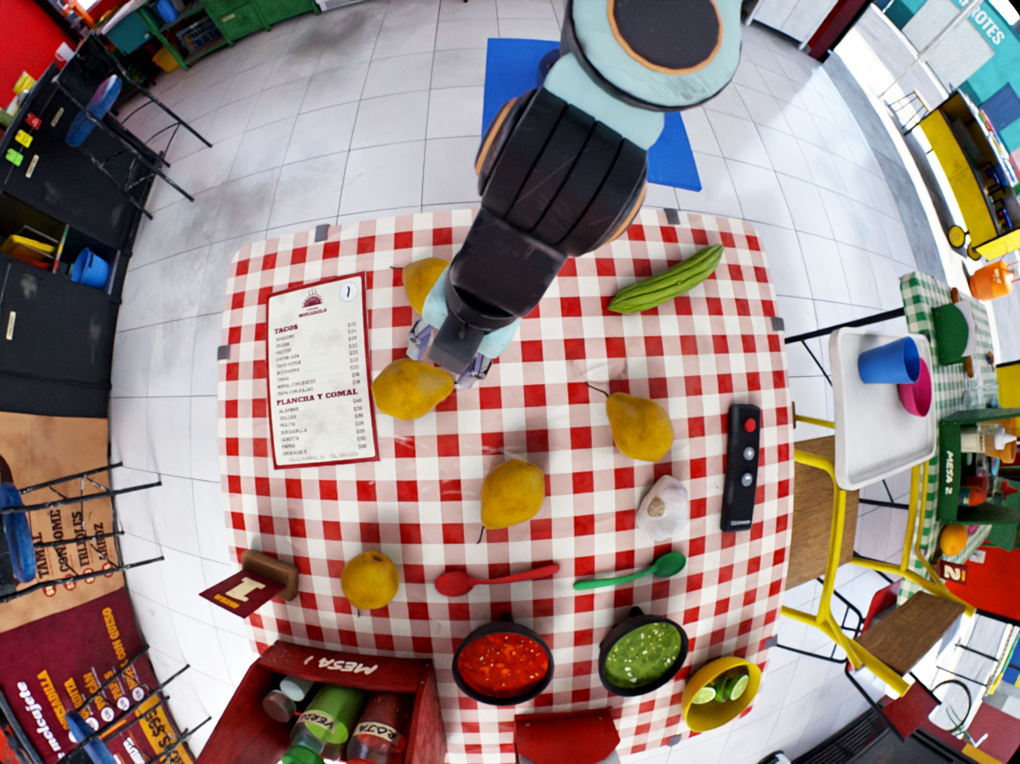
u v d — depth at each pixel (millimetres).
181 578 1065
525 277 135
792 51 1380
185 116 1358
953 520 287
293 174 1250
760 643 343
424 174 1228
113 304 1165
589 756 264
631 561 366
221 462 387
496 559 370
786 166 1230
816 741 852
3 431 496
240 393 396
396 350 398
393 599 366
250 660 1025
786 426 378
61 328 825
